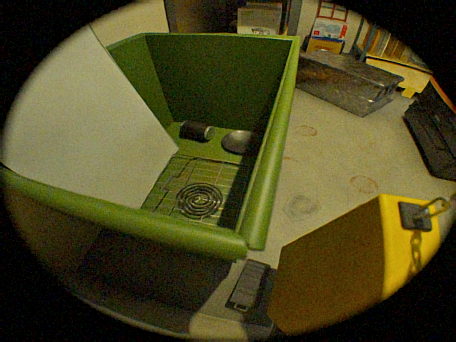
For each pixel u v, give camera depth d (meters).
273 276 0.731
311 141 1.268
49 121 0.438
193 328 0.437
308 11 2.235
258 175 0.206
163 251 0.799
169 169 0.903
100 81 0.553
